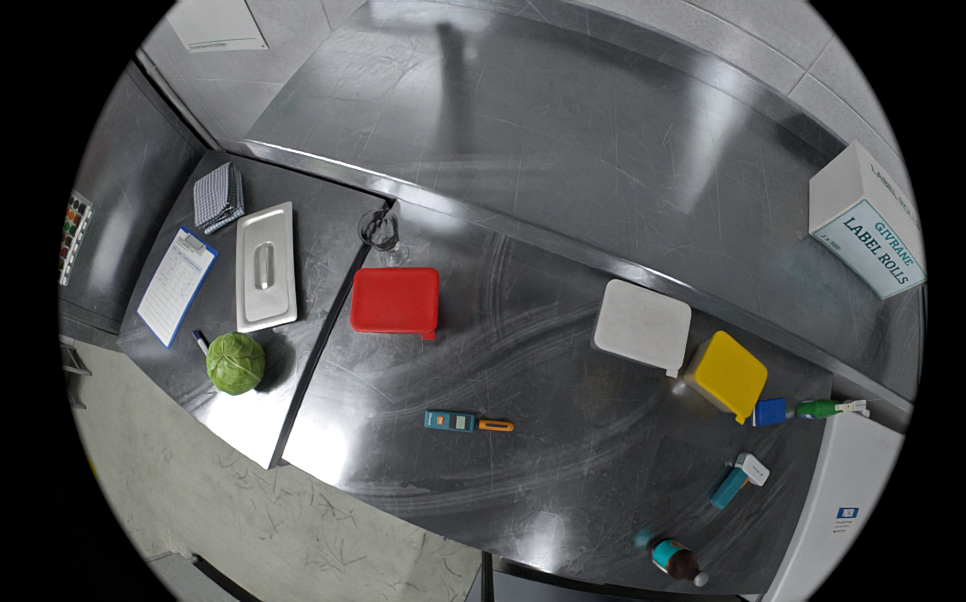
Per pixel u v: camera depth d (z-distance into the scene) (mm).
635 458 739
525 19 330
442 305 822
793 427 750
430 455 737
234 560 1329
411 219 876
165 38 452
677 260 258
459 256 853
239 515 1408
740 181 280
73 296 577
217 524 1379
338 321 807
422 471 727
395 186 280
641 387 781
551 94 297
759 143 295
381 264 845
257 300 798
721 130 296
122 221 725
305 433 739
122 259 767
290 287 802
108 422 1457
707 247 261
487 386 778
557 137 284
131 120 614
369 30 324
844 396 947
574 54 314
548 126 287
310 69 308
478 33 320
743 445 743
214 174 839
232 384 659
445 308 820
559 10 306
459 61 307
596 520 703
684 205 271
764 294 253
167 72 591
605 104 296
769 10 202
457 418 737
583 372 789
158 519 1332
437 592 1363
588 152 281
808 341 243
